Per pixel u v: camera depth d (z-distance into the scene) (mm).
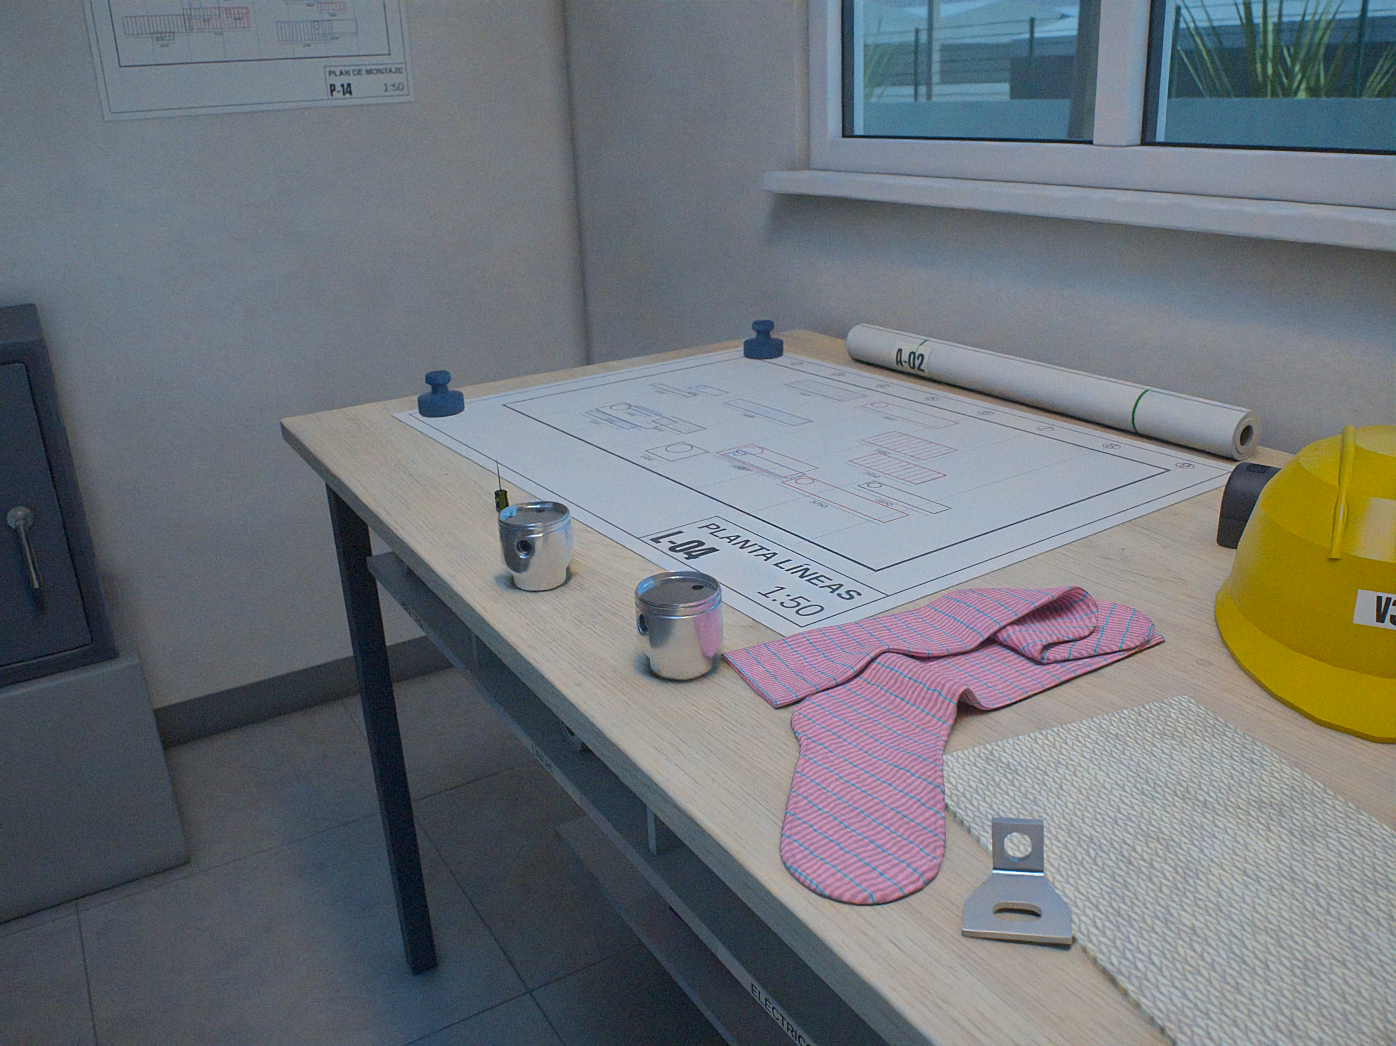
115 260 2140
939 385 1511
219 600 2425
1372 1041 457
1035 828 555
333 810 2213
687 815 647
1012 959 522
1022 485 1125
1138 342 1362
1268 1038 463
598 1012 1692
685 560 984
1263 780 636
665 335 2366
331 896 1968
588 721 750
